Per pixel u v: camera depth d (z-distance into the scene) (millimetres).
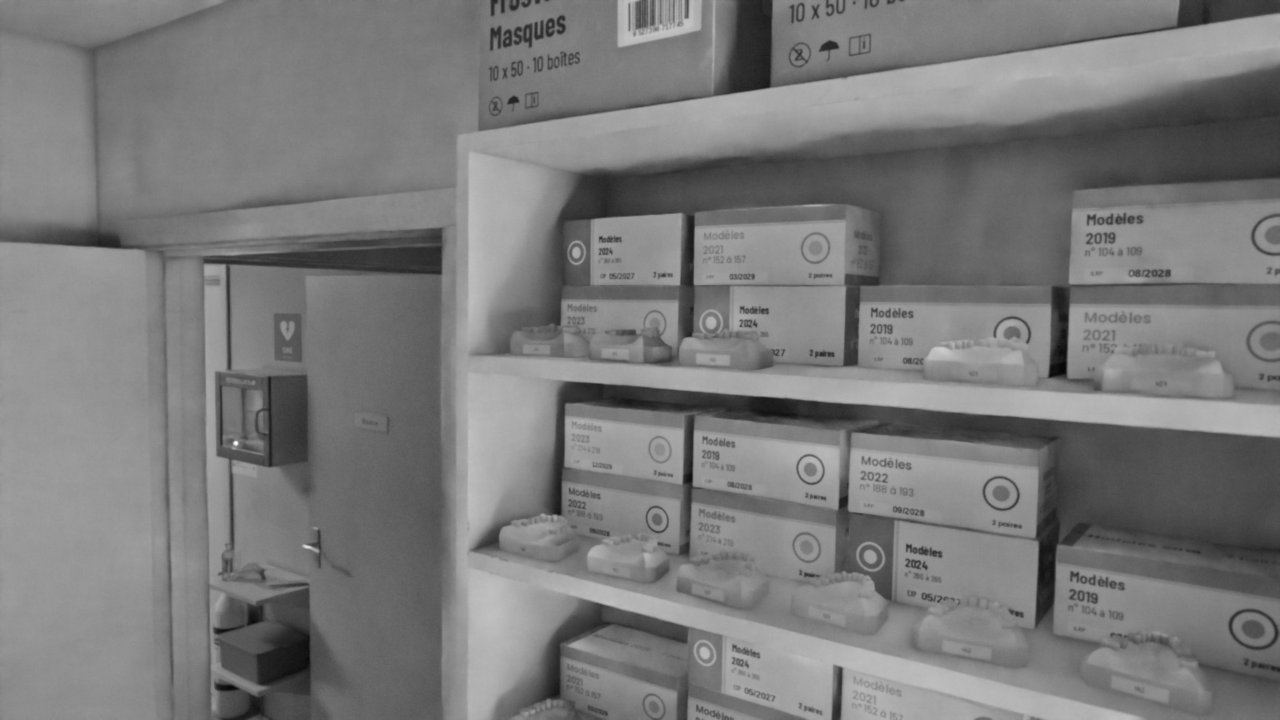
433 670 2961
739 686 865
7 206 1746
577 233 968
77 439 1663
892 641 676
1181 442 724
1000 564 715
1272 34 500
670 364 793
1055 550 759
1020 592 707
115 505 1717
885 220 864
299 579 3699
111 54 1808
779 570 833
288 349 3742
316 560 3437
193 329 1864
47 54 1789
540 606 1005
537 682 1007
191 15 1616
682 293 896
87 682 1695
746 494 862
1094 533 723
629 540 865
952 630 656
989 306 713
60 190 1819
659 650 986
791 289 819
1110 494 756
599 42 792
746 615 730
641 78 767
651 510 920
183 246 1667
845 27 658
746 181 953
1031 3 580
